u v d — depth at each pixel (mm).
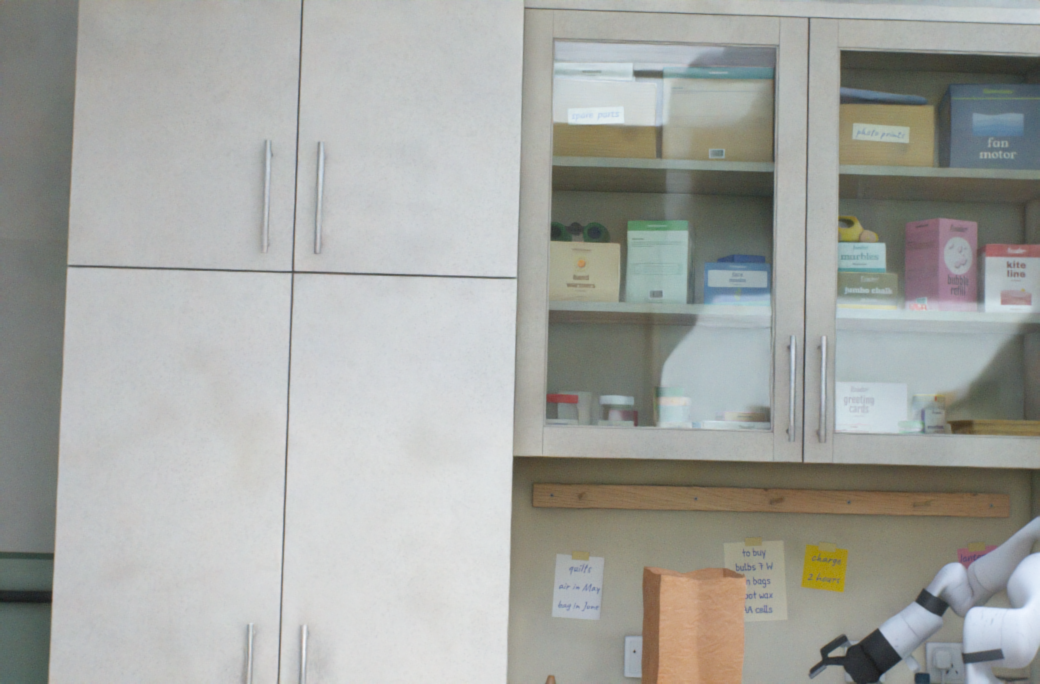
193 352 3089
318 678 3056
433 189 3123
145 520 3065
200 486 3072
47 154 3669
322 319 3100
